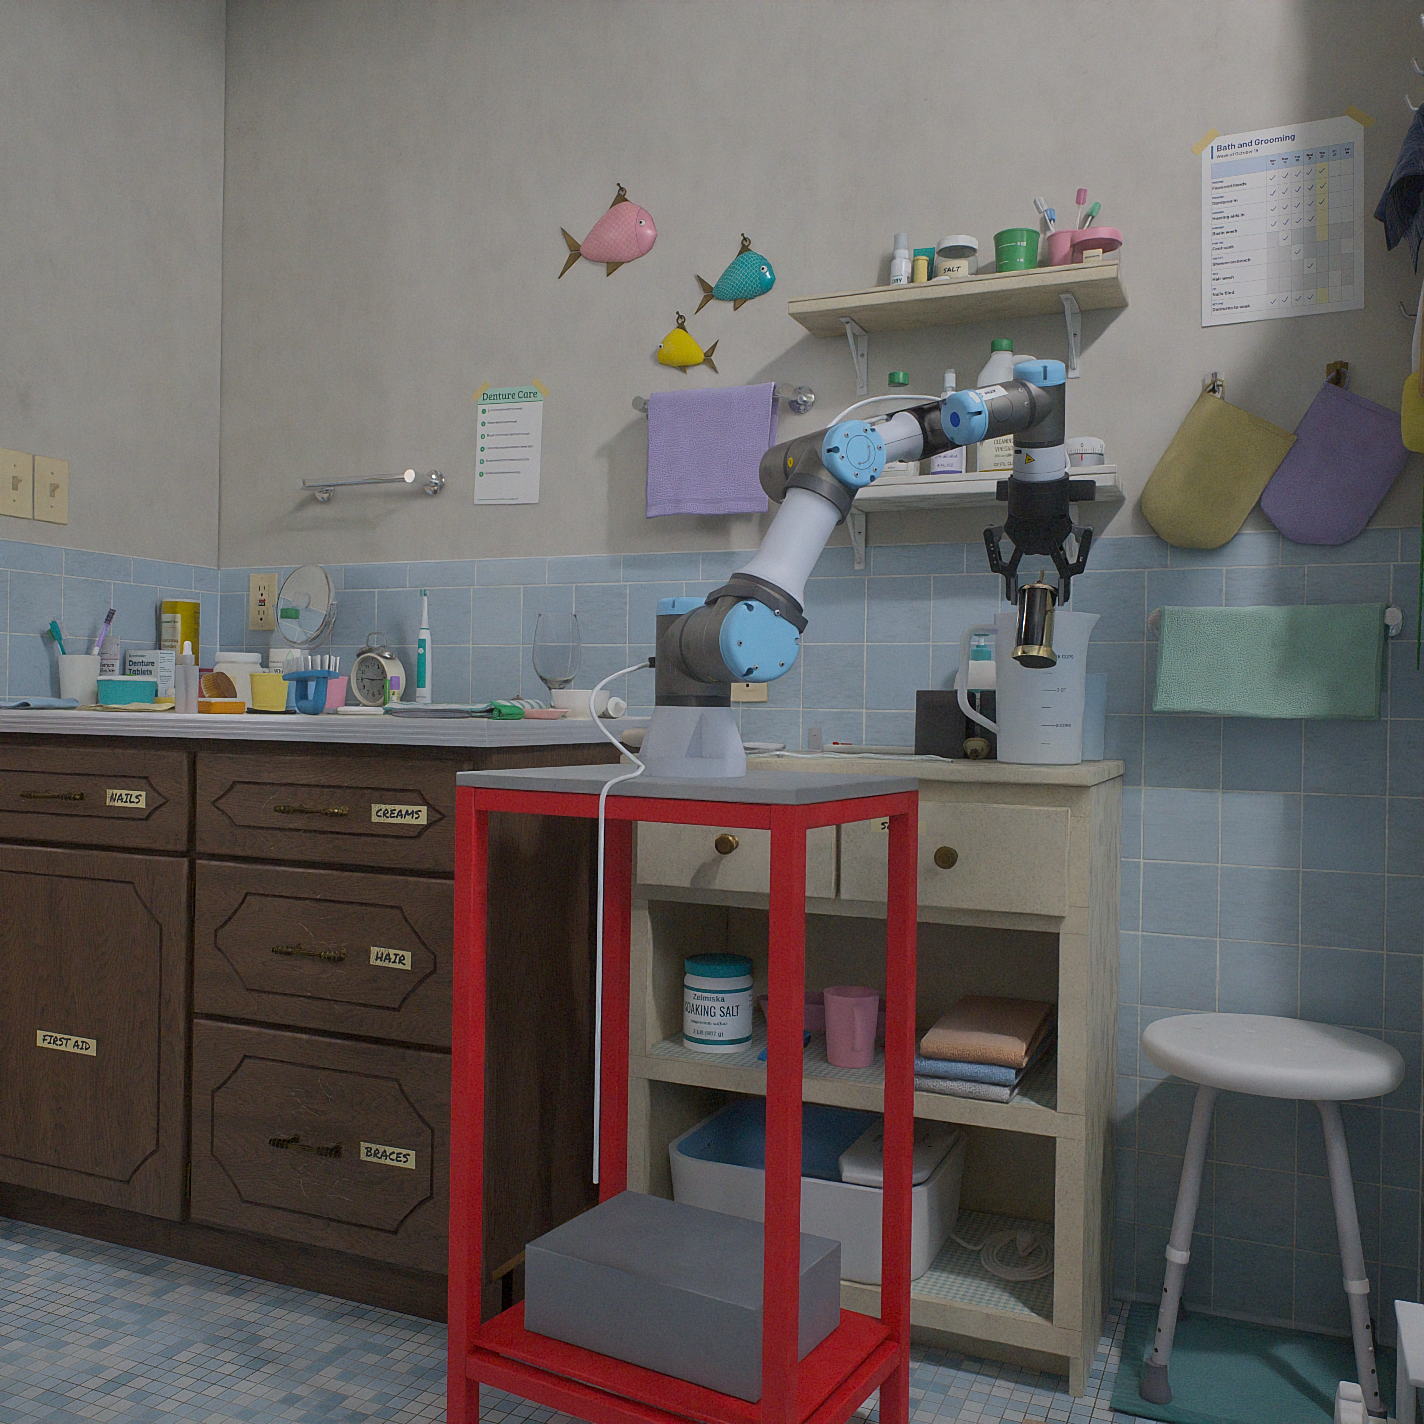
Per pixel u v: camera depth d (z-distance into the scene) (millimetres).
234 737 1906
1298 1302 1906
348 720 1824
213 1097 1941
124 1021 2009
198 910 1951
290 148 2664
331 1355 1786
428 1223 1785
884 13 2168
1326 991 1894
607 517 2370
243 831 1917
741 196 2269
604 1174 1787
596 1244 1552
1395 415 1835
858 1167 1843
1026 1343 1713
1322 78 1906
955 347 2118
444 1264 1774
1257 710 1857
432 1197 1786
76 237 2402
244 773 1917
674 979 2066
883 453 1478
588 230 2388
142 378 2544
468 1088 1519
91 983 2037
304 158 2649
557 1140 1944
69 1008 2056
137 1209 1997
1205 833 1960
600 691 2083
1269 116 1934
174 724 1951
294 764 1880
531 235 2436
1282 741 1918
